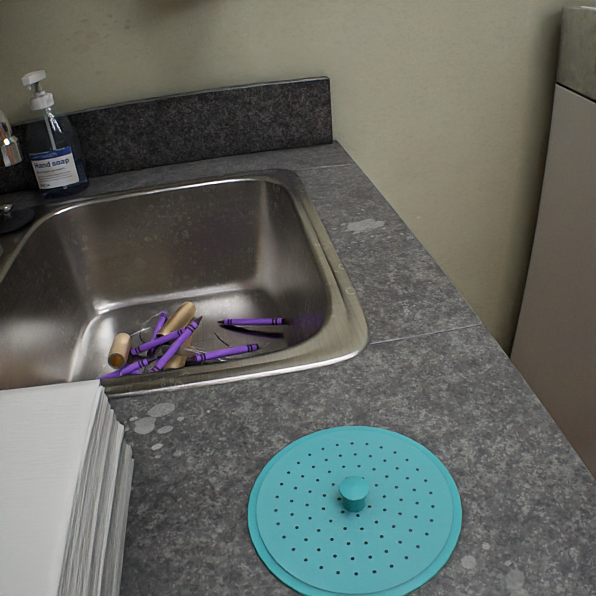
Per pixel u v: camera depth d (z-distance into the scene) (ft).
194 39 2.168
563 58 2.273
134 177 2.299
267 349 1.964
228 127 2.349
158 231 2.191
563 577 0.672
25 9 1.949
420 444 0.928
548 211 2.679
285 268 2.109
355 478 0.811
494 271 3.162
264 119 2.357
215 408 1.048
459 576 0.701
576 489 0.801
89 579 0.610
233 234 2.247
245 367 1.137
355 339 1.189
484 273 3.157
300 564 0.734
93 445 0.748
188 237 2.224
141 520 0.826
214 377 1.114
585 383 2.351
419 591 0.689
